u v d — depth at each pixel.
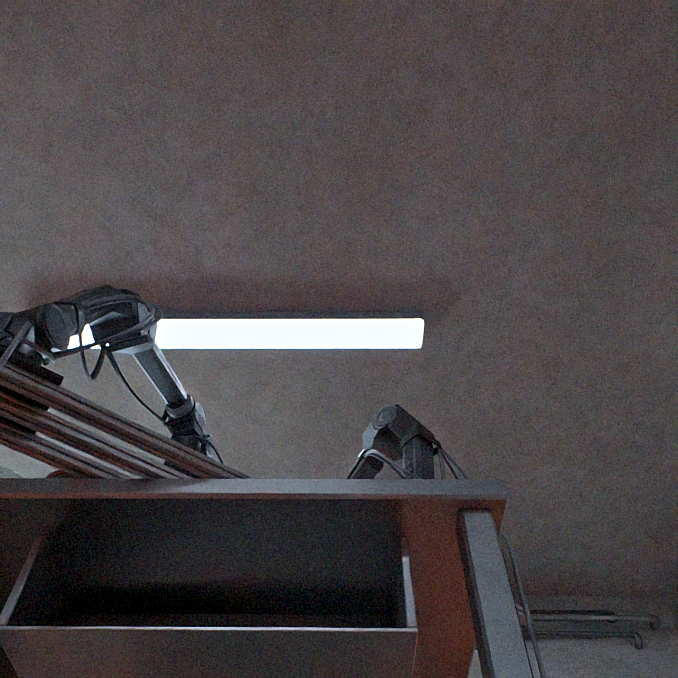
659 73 2.107
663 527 3.392
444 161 2.280
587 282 2.551
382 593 0.934
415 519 0.838
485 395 2.893
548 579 3.669
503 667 0.661
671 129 2.208
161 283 2.586
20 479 0.846
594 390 2.867
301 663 0.795
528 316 2.647
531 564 3.593
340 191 2.349
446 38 2.054
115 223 2.439
